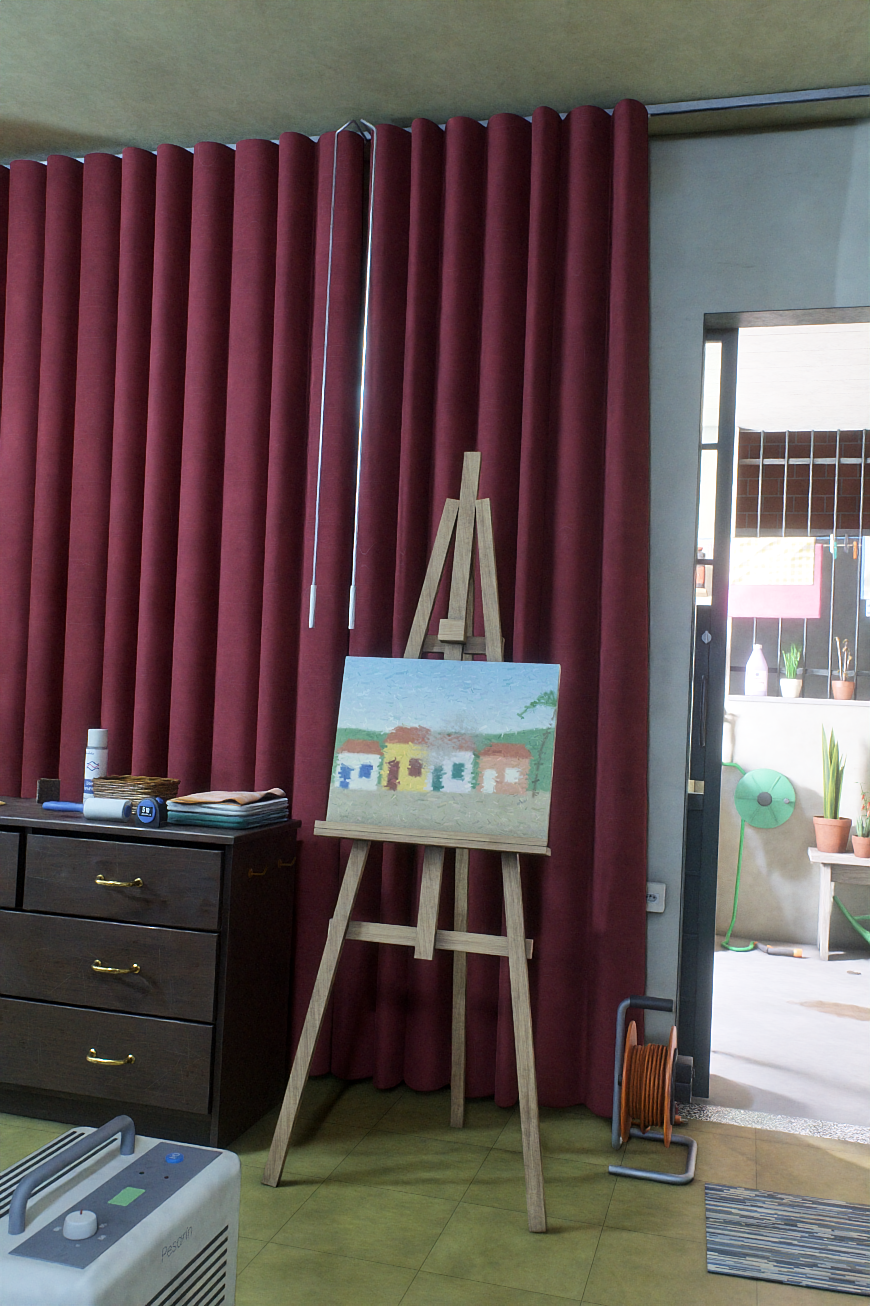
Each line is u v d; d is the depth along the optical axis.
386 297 2.988
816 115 2.887
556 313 2.919
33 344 3.302
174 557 3.194
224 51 2.722
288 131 3.099
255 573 3.108
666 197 3.014
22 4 2.570
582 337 2.848
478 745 2.477
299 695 3.042
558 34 2.589
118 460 3.177
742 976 4.469
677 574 2.964
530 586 2.855
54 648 3.263
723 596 3.060
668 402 2.989
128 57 2.768
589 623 2.871
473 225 2.949
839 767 5.021
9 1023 2.667
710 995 3.025
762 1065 3.359
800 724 5.202
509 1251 2.155
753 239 2.949
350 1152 2.583
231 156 3.159
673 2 2.452
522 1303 1.972
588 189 2.842
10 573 3.286
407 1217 2.276
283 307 3.045
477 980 2.890
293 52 2.713
